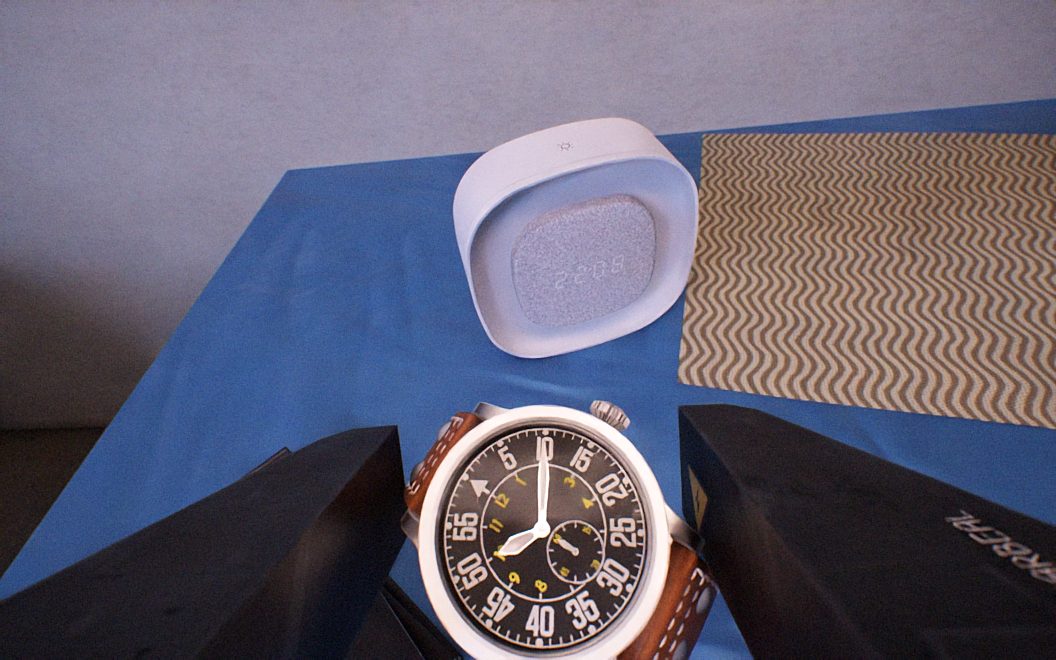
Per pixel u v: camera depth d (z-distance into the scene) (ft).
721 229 1.462
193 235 2.958
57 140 2.533
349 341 1.349
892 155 1.600
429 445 1.103
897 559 0.177
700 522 0.312
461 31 2.072
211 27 2.105
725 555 0.268
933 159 1.560
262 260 1.649
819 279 1.283
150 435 1.218
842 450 0.266
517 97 2.264
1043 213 1.342
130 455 1.185
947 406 1.011
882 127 1.721
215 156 2.560
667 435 1.048
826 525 0.200
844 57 2.079
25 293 3.410
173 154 2.562
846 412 1.033
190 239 2.982
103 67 2.250
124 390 4.278
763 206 1.509
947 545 0.183
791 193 1.534
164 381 1.334
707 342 1.193
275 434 1.174
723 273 1.340
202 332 1.447
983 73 2.100
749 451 0.272
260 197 2.735
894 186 1.495
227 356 1.368
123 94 2.339
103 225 2.933
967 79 2.120
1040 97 2.160
